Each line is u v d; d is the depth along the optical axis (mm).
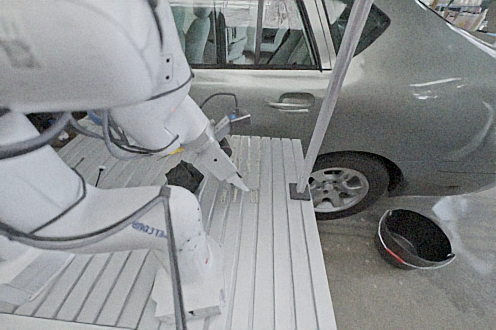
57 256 418
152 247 239
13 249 361
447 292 1107
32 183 175
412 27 749
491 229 1401
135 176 641
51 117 1651
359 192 1198
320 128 433
